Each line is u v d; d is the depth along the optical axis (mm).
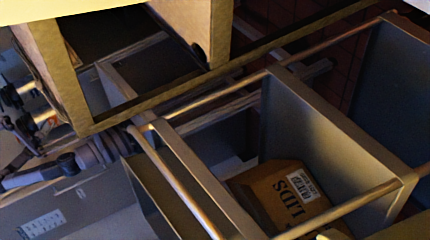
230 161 3359
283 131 1551
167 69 2736
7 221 2893
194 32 1299
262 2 2259
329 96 2174
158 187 1286
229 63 1312
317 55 2092
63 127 3018
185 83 1305
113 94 2367
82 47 2616
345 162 1314
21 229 3013
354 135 1192
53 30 967
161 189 1281
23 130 2808
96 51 2569
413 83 1454
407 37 1381
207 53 1295
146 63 2637
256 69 2667
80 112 1228
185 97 2748
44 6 79
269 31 2338
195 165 1252
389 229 697
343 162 1323
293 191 1524
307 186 1525
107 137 2297
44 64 1132
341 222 1501
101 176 2912
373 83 1615
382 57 1513
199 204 1233
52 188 2815
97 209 3179
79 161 2306
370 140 1173
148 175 1317
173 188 1277
